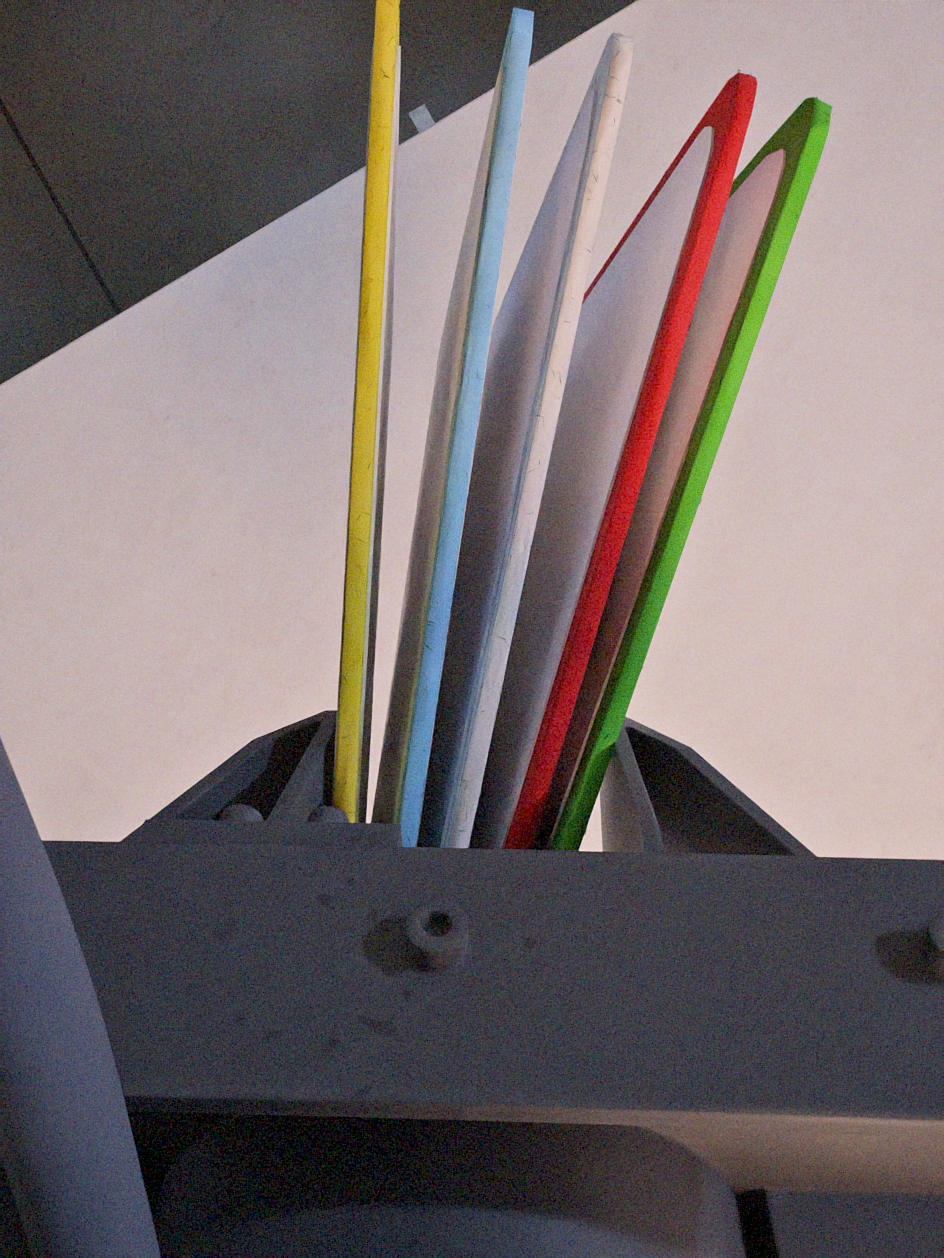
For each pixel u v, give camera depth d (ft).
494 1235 0.218
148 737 1.692
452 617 0.655
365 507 0.415
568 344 0.422
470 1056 0.199
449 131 1.668
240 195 4.109
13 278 4.115
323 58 4.096
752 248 0.452
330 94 4.100
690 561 1.688
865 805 1.699
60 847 0.246
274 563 1.685
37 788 1.694
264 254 1.672
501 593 0.423
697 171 0.459
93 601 1.686
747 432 1.682
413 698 0.436
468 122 1.667
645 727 0.450
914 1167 0.264
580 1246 0.221
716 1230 0.251
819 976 0.215
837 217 1.674
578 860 0.242
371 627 0.535
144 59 4.094
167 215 4.110
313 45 4.095
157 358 1.676
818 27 1.666
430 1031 0.204
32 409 1.677
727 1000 0.210
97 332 1.674
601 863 0.241
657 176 1.671
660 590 0.430
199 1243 0.236
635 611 0.439
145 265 4.115
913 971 0.216
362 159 4.107
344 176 4.109
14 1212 0.270
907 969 0.216
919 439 1.684
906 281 1.677
